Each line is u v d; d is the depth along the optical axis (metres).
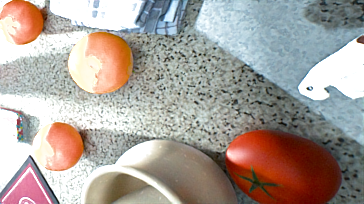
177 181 0.201
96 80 0.269
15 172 0.561
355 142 0.184
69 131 0.358
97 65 0.263
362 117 0.180
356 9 0.176
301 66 0.200
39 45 0.440
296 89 0.204
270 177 0.182
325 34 0.188
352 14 0.178
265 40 0.214
